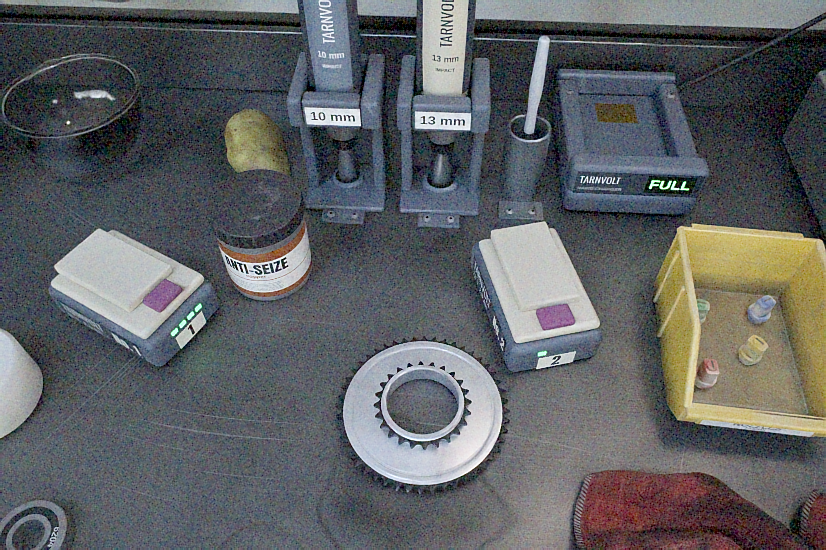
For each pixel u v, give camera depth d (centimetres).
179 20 71.4
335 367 52.4
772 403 49.8
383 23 70.2
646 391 51.0
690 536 40.6
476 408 49.3
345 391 50.4
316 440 48.5
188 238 61.0
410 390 51.1
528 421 49.4
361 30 69.1
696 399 50.0
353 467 47.2
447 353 52.4
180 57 72.1
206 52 71.4
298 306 56.1
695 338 45.5
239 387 51.3
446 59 51.6
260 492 46.1
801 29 64.0
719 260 53.5
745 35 68.8
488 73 55.8
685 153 60.7
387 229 61.6
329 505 45.5
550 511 45.3
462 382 50.0
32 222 62.2
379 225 61.9
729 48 67.3
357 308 56.0
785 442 48.4
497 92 73.1
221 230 50.1
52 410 50.1
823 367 47.9
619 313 55.6
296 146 69.0
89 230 61.6
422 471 46.2
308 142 59.8
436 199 63.2
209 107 73.1
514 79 71.7
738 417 45.3
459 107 53.0
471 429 48.2
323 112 54.0
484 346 53.6
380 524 44.7
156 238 61.0
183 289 51.7
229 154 62.9
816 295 49.8
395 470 46.3
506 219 62.4
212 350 53.4
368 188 64.2
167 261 53.4
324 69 53.1
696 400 50.0
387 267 58.8
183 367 52.4
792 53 67.3
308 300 56.5
